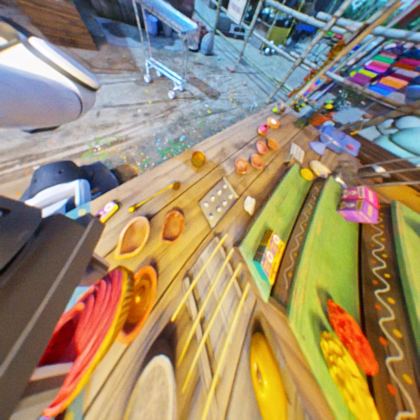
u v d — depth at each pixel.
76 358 0.158
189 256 0.388
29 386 0.127
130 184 0.445
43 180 0.763
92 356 0.163
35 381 0.130
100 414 0.279
